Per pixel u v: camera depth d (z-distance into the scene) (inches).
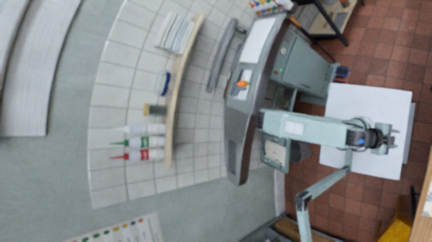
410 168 59.32
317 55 45.97
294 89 41.11
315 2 31.78
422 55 61.71
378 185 58.94
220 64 19.42
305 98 59.95
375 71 61.34
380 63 61.53
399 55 61.71
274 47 25.50
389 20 62.72
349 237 57.42
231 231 24.25
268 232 39.59
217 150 23.80
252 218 35.44
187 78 13.26
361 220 58.01
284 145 39.39
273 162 39.69
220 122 24.68
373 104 33.81
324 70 53.30
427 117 60.35
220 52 18.44
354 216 58.11
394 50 61.84
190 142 15.43
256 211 38.41
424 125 60.19
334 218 57.96
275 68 29.48
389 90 33.97
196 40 13.01
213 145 22.42
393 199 58.62
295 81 38.49
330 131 14.26
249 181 36.94
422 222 25.77
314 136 13.91
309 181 58.86
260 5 22.17
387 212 58.29
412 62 61.54
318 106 60.62
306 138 13.73
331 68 58.95
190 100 14.84
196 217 14.27
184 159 13.69
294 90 41.09
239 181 22.11
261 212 41.21
